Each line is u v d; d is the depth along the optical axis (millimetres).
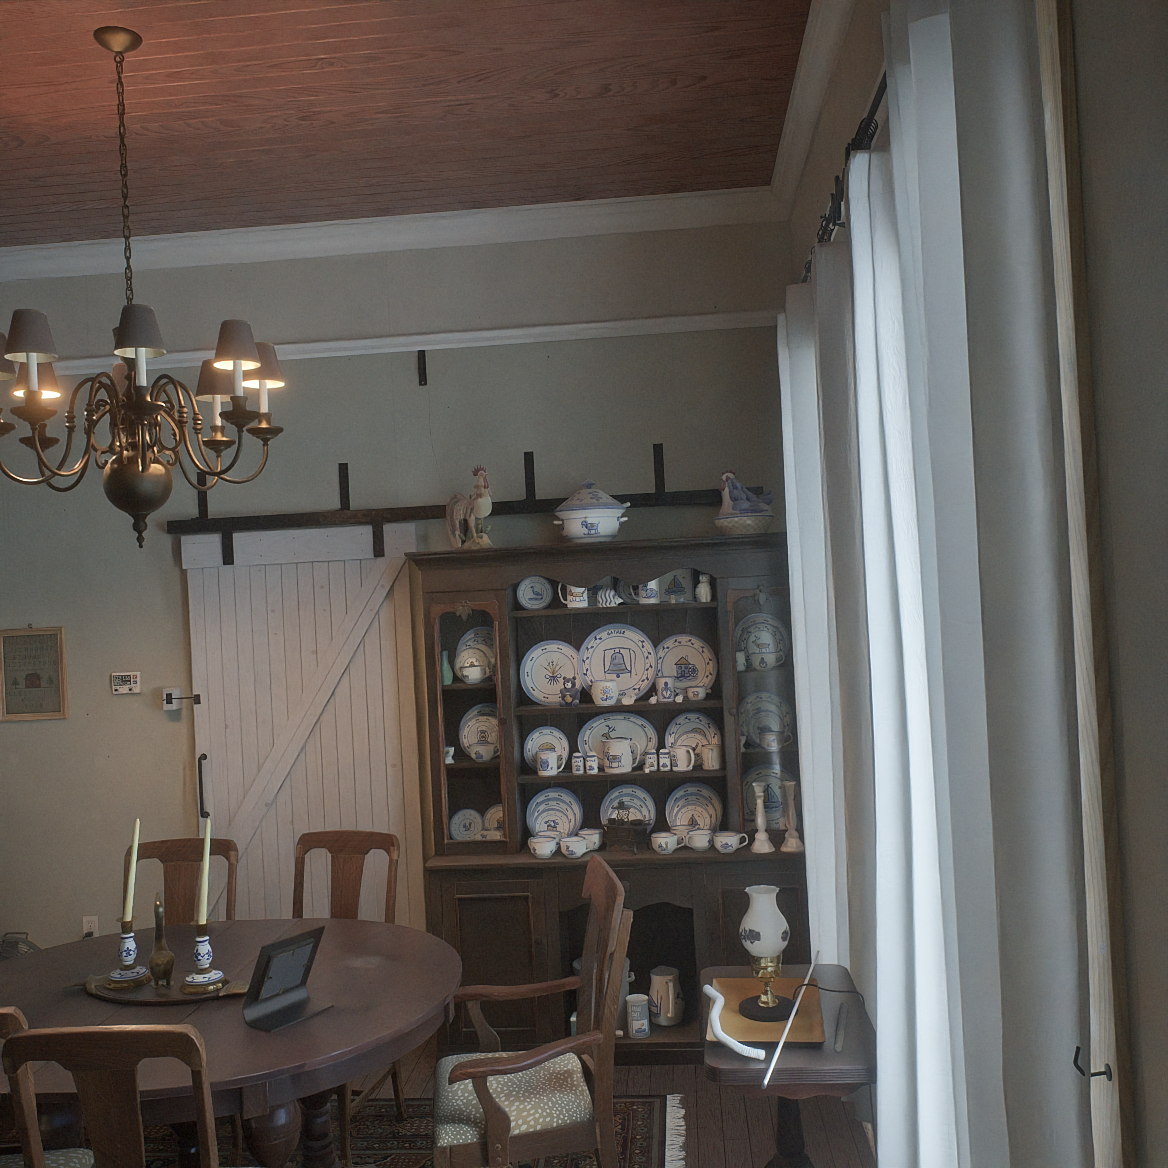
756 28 3395
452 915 4359
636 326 4839
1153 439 1301
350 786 4876
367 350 4936
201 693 4936
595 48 3468
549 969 4326
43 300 5084
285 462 4981
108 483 3163
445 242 4916
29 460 5082
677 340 4840
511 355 4900
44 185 4332
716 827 4455
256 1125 2863
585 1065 3259
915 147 1796
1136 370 1338
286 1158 2900
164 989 3078
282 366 4987
